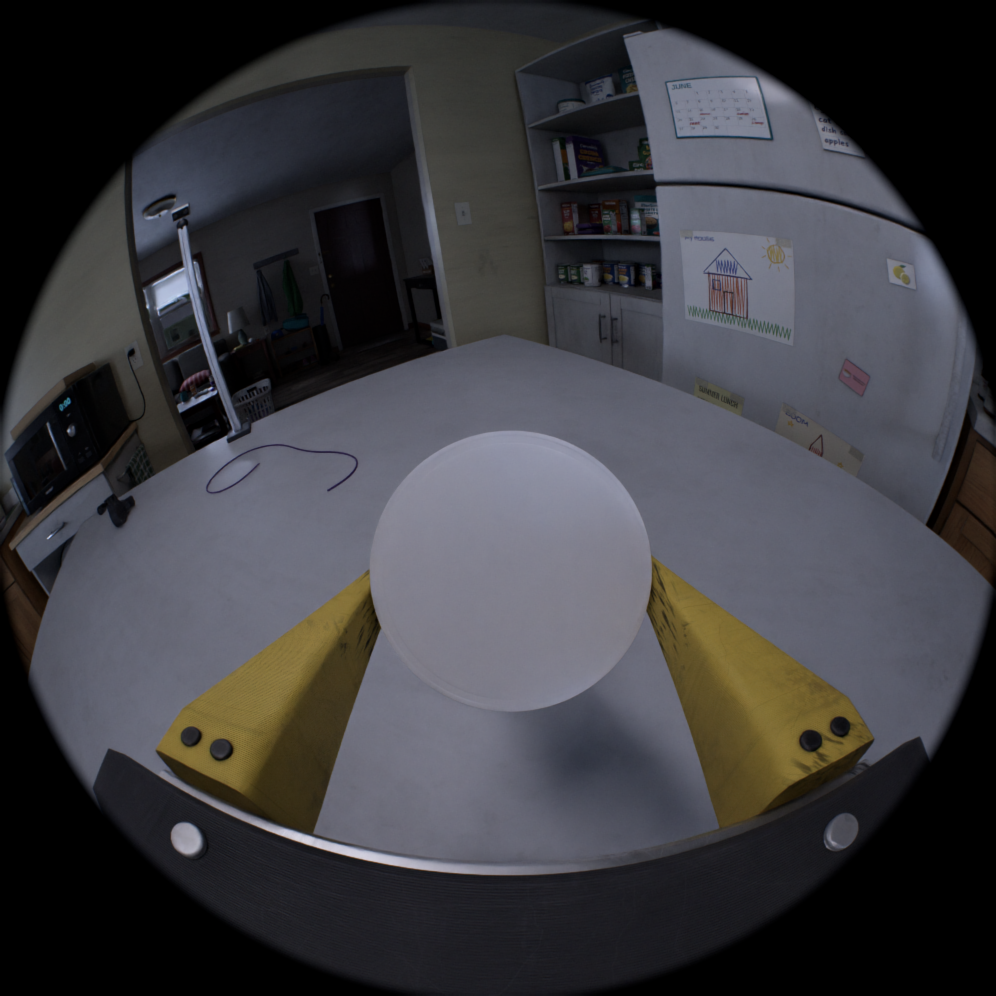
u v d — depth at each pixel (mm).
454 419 619
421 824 182
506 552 103
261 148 1672
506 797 196
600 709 238
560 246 1652
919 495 402
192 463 681
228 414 710
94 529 540
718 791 51
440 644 98
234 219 3175
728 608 282
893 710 151
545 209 1511
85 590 377
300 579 372
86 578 403
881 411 443
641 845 154
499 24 749
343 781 206
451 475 105
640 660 263
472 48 873
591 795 189
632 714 230
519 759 217
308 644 73
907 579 237
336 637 78
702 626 75
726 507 378
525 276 1730
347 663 81
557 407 609
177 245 2888
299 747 54
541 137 1279
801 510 353
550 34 855
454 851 166
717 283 661
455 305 1644
